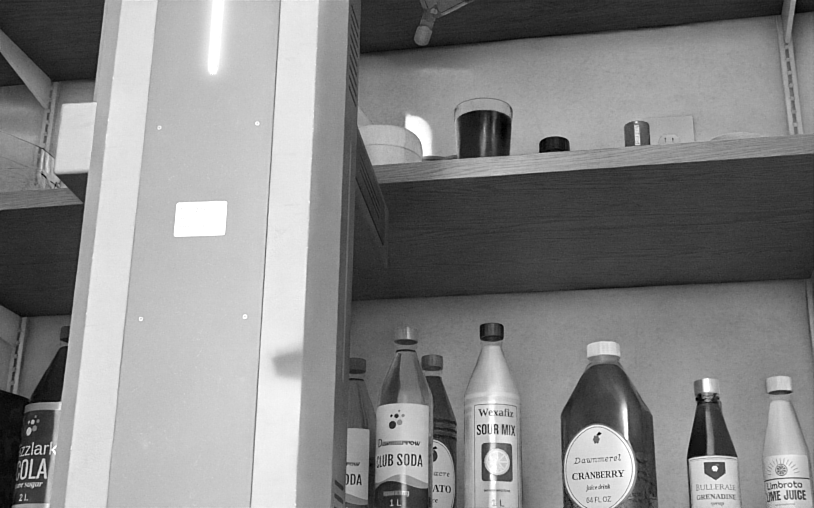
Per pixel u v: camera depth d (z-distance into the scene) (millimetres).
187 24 1074
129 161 1035
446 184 1503
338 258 1002
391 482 1481
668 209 1572
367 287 1911
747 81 1986
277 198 1004
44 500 1578
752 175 1462
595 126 2015
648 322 1879
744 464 1774
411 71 2128
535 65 2080
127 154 1038
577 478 1458
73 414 962
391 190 1524
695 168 1444
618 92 2028
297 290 972
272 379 948
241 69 1050
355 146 1105
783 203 1546
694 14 2002
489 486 1453
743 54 2004
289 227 993
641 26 2041
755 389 1808
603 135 2007
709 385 1453
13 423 1768
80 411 960
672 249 1719
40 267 1839
